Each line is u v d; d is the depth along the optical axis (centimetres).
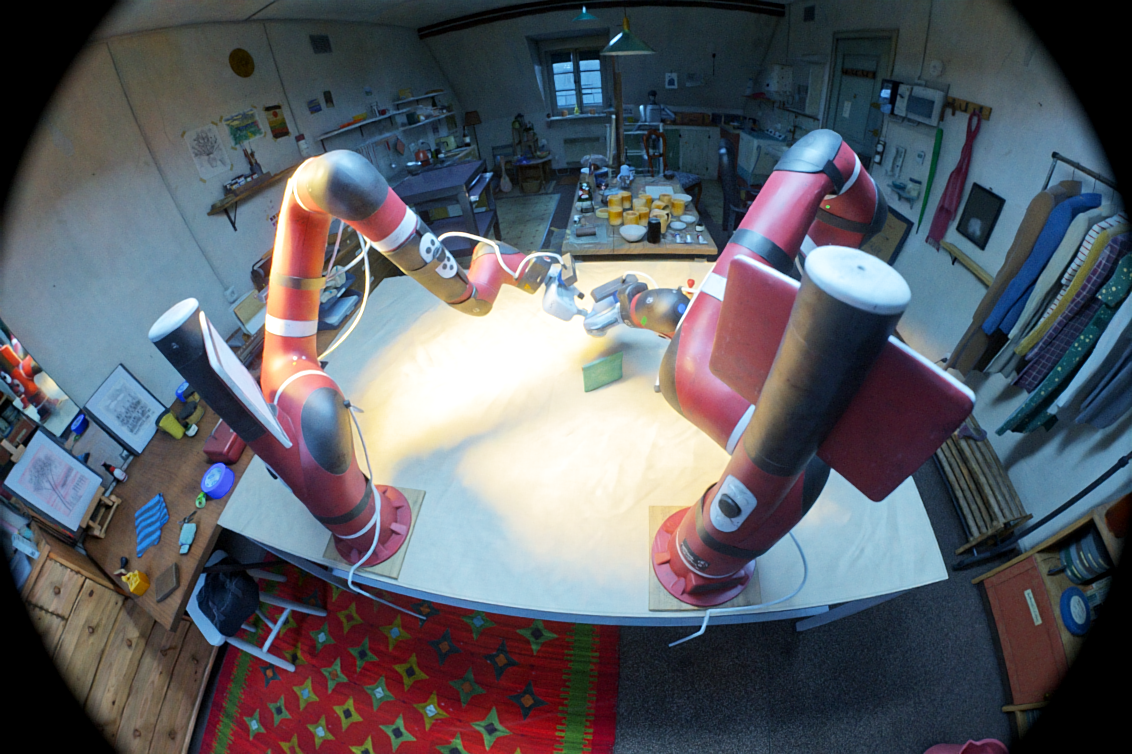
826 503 66.8
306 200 48.0
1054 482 74.5
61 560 46.0
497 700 100.6
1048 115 54.7
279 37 145.1
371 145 265.8
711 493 47.6
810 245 54.1
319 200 44.7
